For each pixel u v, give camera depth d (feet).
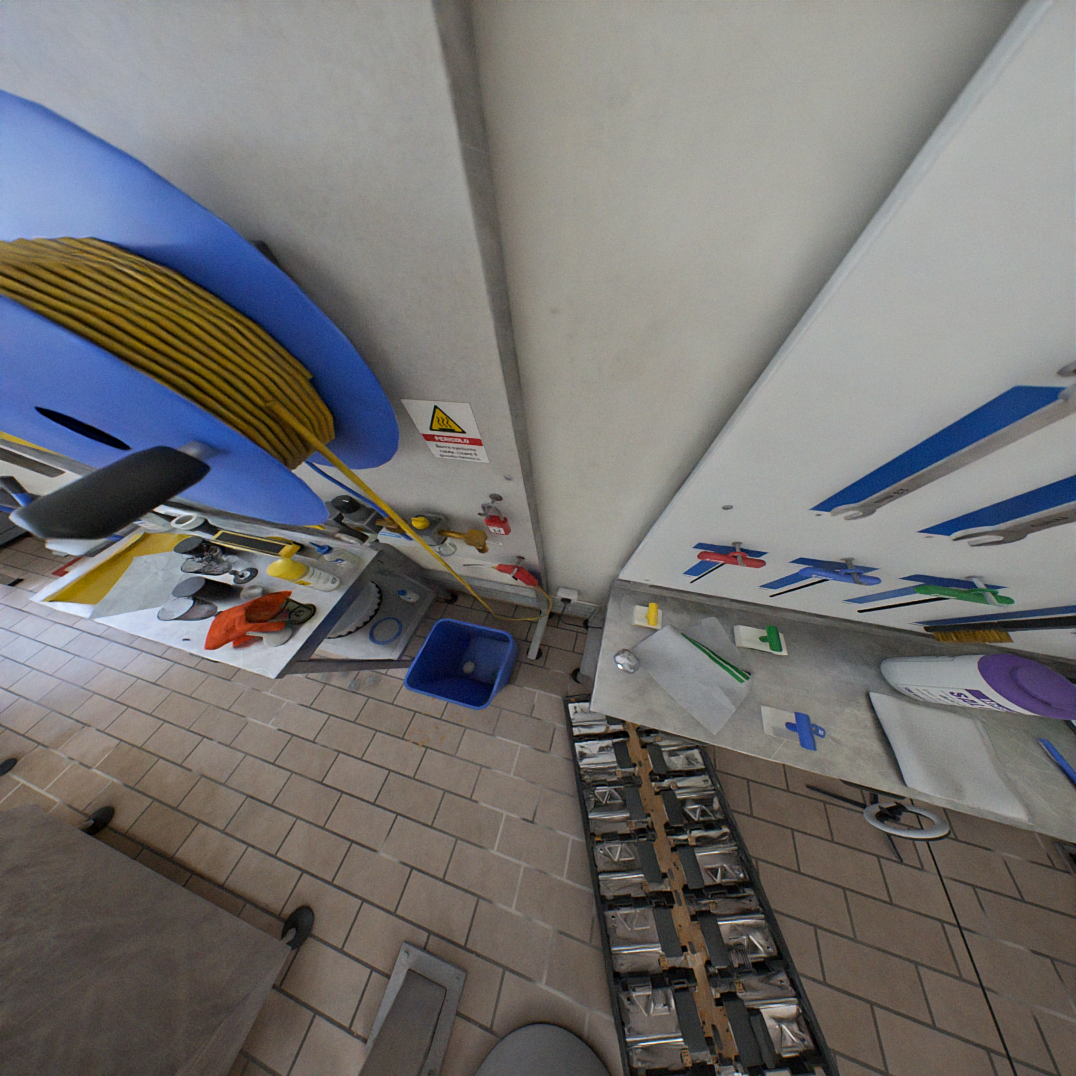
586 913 2.984
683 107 0.425
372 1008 2.697
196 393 0.523
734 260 0.559
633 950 2.586
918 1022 2.504
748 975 2.478
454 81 0.392
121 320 0.459
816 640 2.204
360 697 4.438
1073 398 0.502
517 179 0.526
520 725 4.084
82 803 3.795
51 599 2.855
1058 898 2.880
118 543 3.411
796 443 0.794
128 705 4.552
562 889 3.096
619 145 0.467
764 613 2.337
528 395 0.961
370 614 4.407
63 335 0.326
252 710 4.405
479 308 0.630
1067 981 2.589
